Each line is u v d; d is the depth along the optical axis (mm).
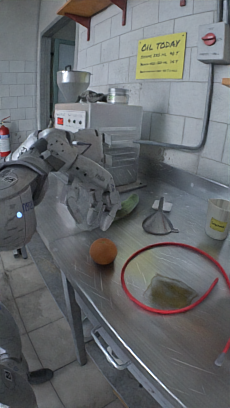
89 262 461
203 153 783
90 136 473
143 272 439
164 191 874
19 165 238
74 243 521
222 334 289
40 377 764
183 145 778
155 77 874
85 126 694
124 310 345
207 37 541
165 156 952
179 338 290
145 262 470
